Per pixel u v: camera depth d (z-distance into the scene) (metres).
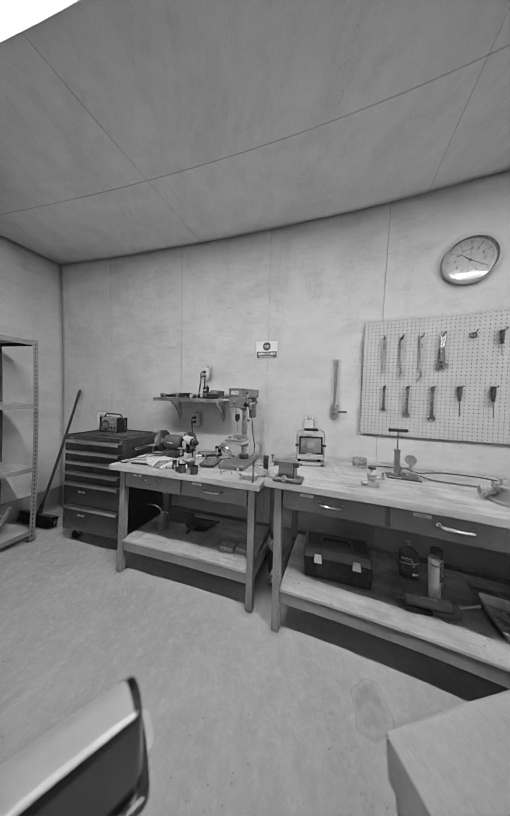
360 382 2.018
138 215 2.154
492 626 1.382
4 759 1.092
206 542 1.956
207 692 1.248
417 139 1.518
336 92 1.306
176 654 1.407
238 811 0.954
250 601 1.648
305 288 2.146
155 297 2.653
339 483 1.458
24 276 2.763
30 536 2.414
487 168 1.710
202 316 2.477
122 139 1.565
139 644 1.461
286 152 1.579
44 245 2.696
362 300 2.004
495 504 1.273
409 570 1.655
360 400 2.020
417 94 1.325
